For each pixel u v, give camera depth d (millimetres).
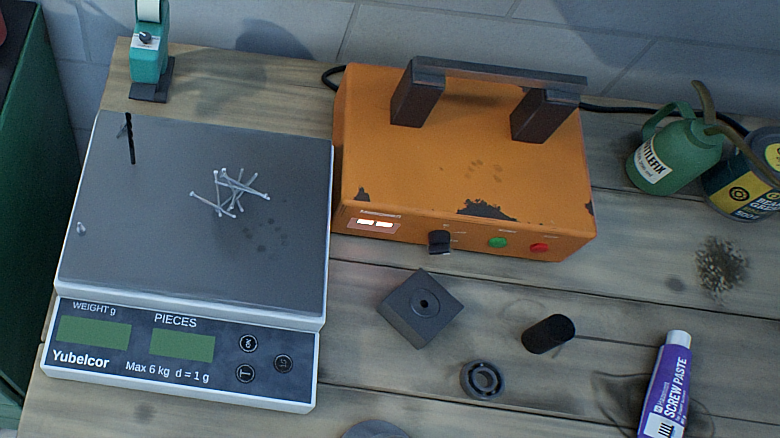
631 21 838
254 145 765
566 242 755
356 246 820
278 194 736
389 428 708
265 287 686
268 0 892
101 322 710
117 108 906
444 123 798
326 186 742
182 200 729
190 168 748
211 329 710
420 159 774
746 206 825
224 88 926
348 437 703
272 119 904
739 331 783
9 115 864
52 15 978
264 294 682
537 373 754
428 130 793
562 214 745
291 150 763
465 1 846
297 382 687
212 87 926
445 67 710
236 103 915
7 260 942
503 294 796
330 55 971
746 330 784
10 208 923
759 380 757
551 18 851
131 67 804
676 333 754
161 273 690
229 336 707
